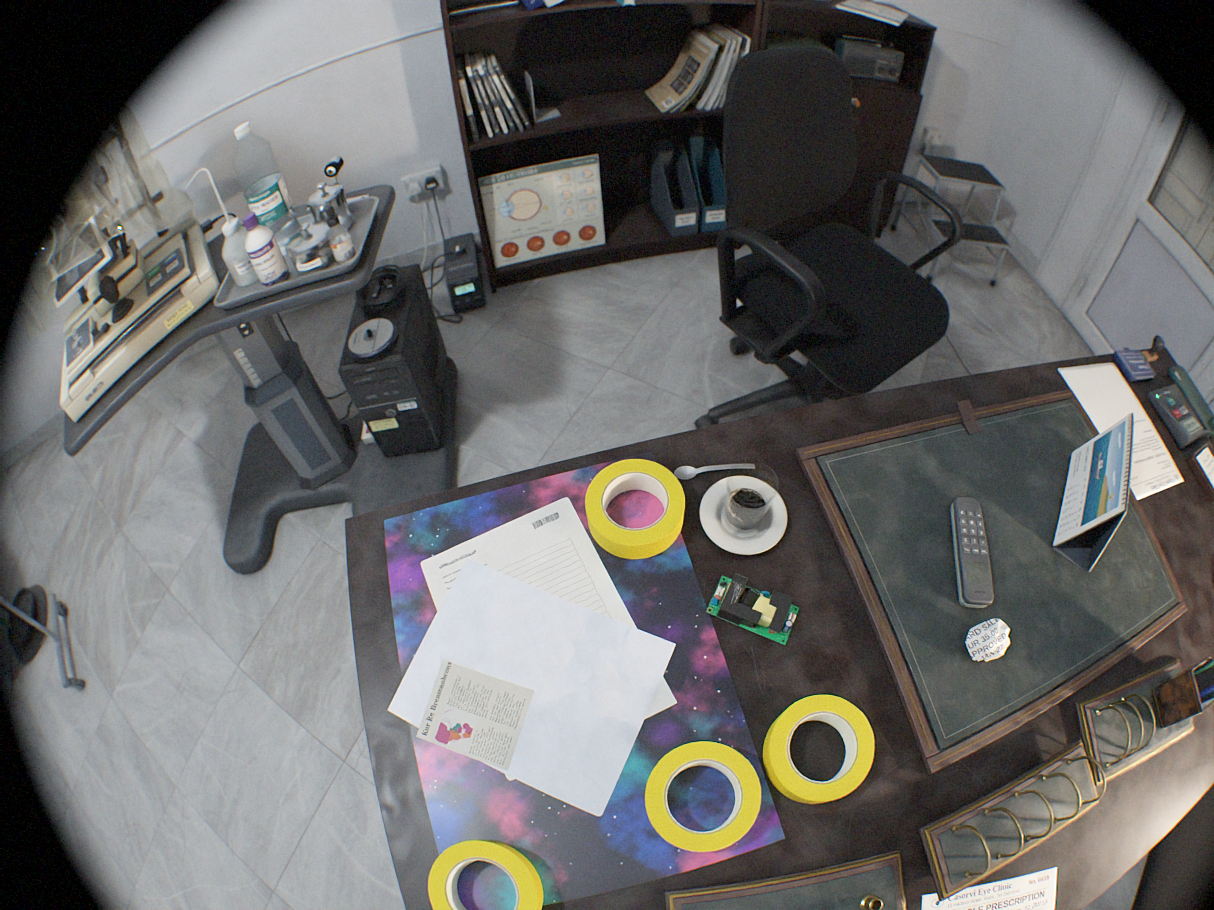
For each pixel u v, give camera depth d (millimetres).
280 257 919
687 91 1569
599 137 1877
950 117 2050
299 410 1366
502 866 554
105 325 793
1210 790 798
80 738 1218
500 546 768
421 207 1930
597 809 622
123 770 1202
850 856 596
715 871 592
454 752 646
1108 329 1925
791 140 1194
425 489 1595
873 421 876
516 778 634
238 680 1389
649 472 777
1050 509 794
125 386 859
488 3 1222
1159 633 711
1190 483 851
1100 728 632
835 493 797
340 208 977
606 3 1213
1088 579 740
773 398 1711
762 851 603
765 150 1162
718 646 713
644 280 2099
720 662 704
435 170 1776
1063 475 825
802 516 799
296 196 1661
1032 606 721
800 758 653
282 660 1427
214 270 965
